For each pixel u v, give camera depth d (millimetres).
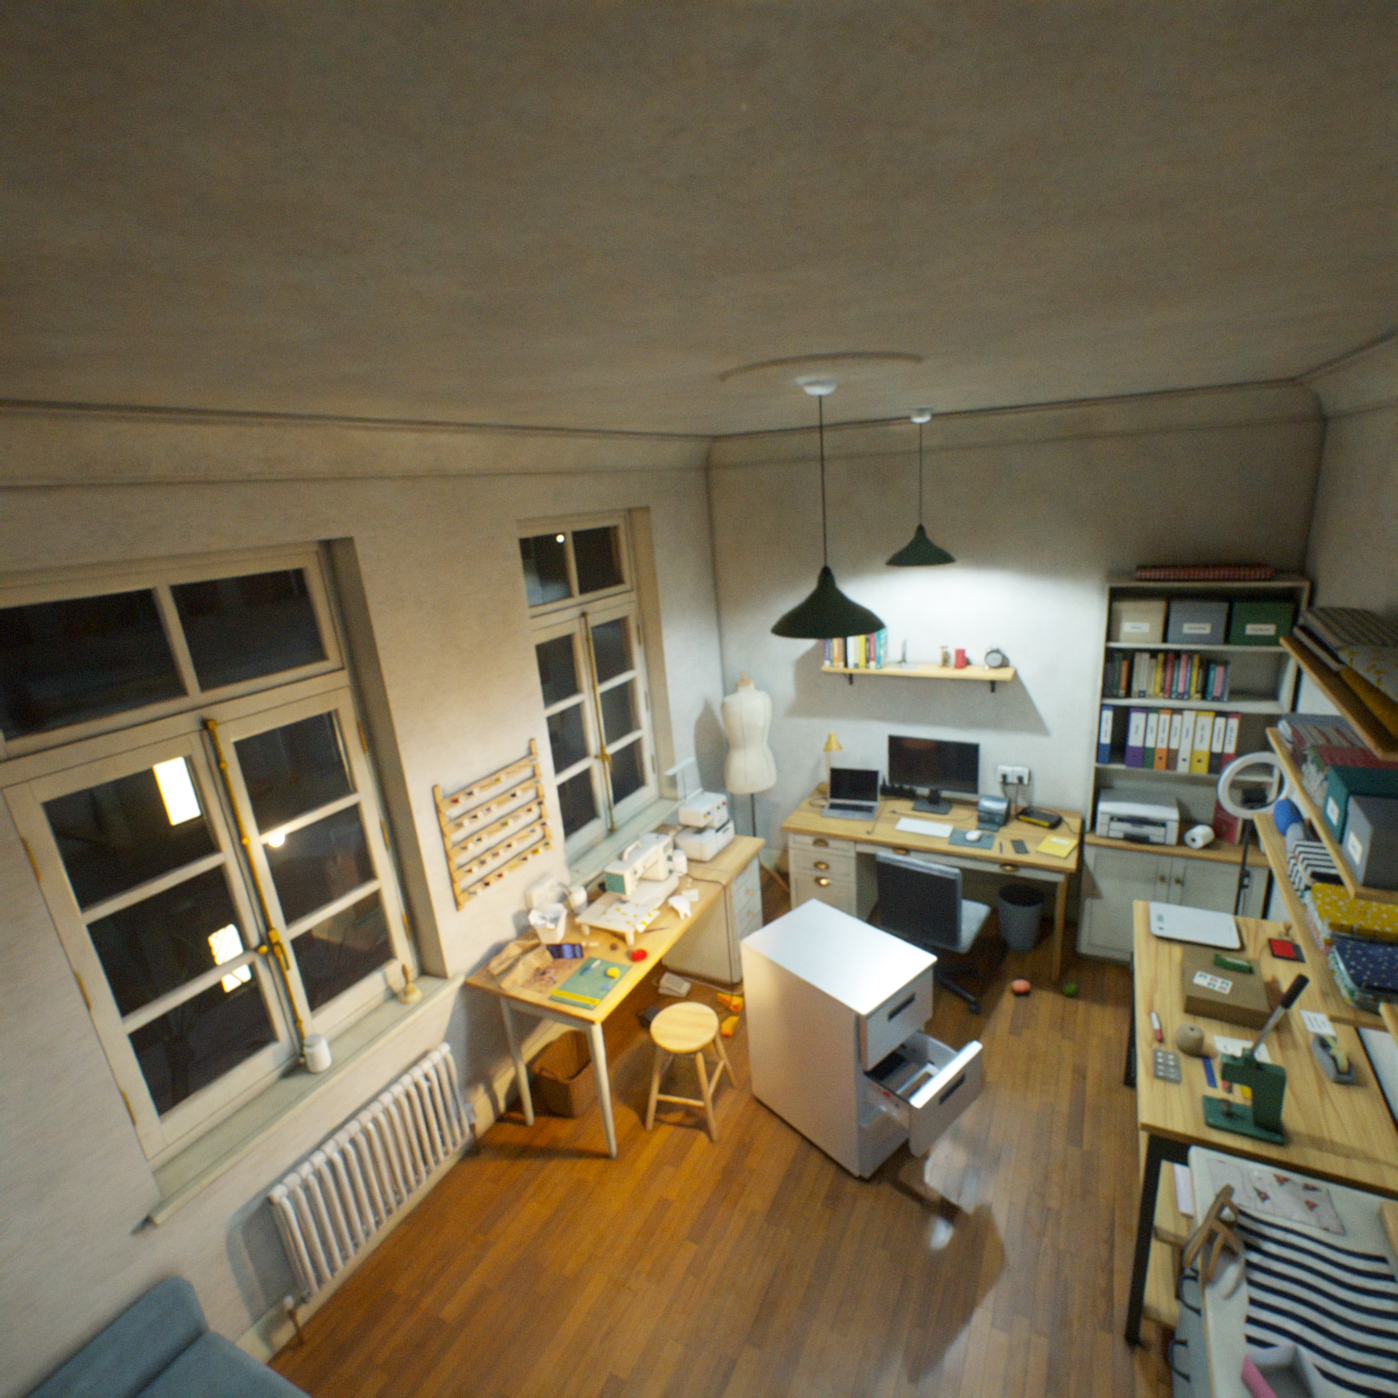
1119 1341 2388
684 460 4427
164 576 2204
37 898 1872
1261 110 651
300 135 580
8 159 586
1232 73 584
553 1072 3282
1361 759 2127
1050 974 4120
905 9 474
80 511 1893
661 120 596
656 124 602
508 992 3069
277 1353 2520
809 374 1941
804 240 920
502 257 905
